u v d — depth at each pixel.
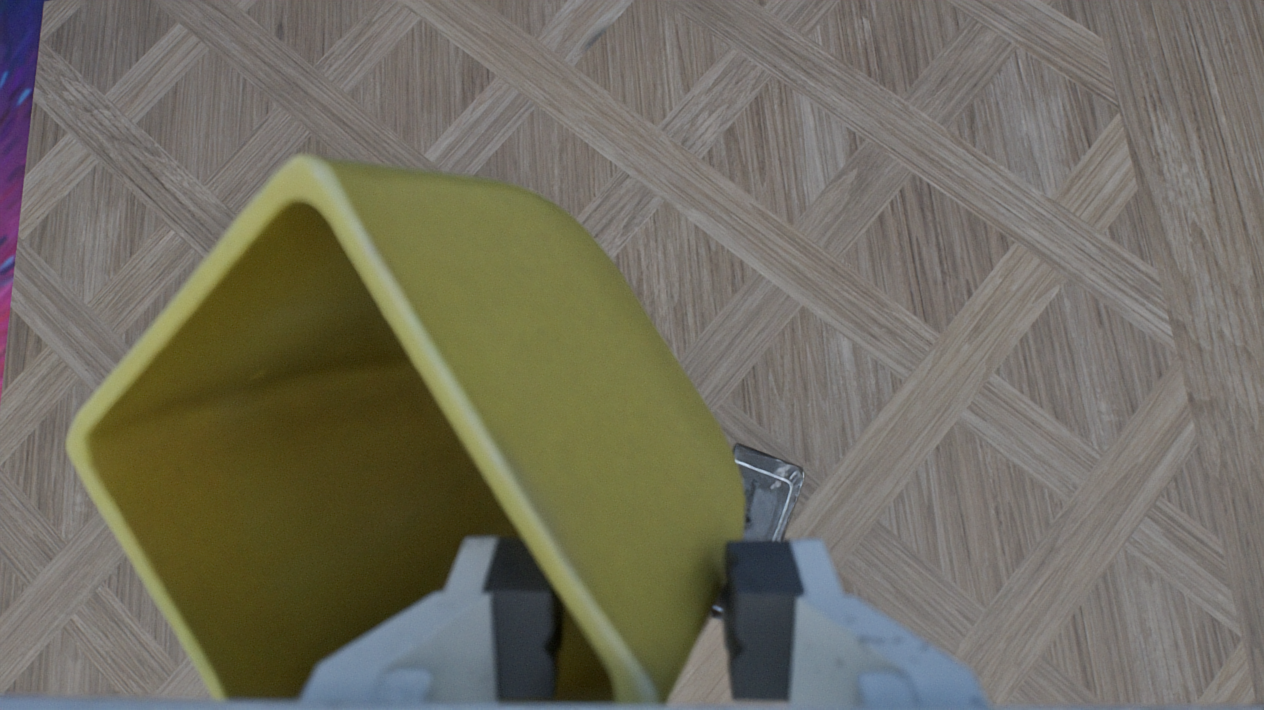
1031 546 0.421
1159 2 0.481
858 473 0.438
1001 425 0.436
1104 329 0.442
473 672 0.115
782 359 0.456
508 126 0.505
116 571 0.465
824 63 0.493
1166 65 0.472
